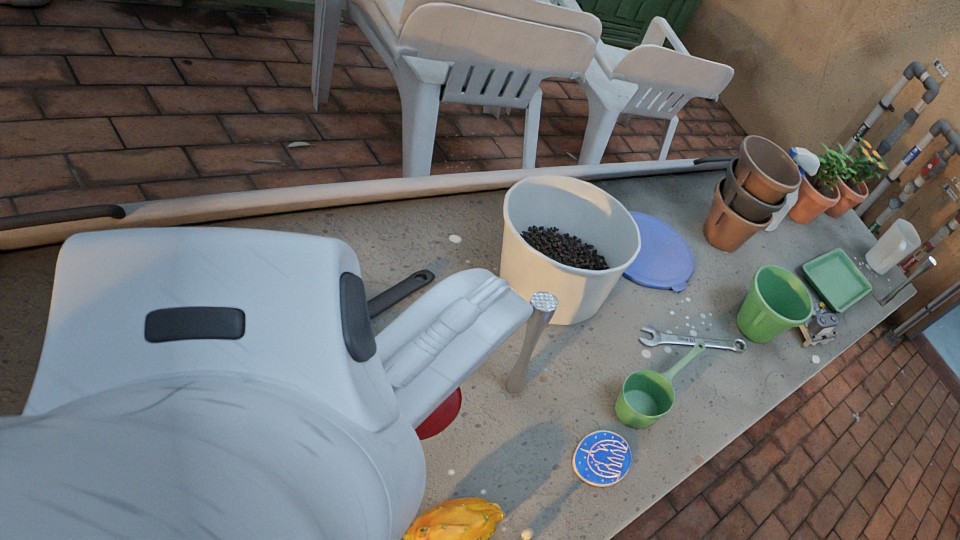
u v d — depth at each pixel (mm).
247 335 126
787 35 2703
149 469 74
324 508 110
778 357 1034
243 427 106
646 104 1726
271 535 86
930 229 2715
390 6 996
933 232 2712
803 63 2719
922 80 2325
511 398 644
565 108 2131
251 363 126
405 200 686
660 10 2528
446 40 1064
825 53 2632
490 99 1315
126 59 1128
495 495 575
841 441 2168
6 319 377
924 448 2555
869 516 2040
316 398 132
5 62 951
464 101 1276
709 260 1053
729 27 2869
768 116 2970
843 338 1228
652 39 1995
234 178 1176
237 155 1206
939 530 2287
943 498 2434
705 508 1578
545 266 624
